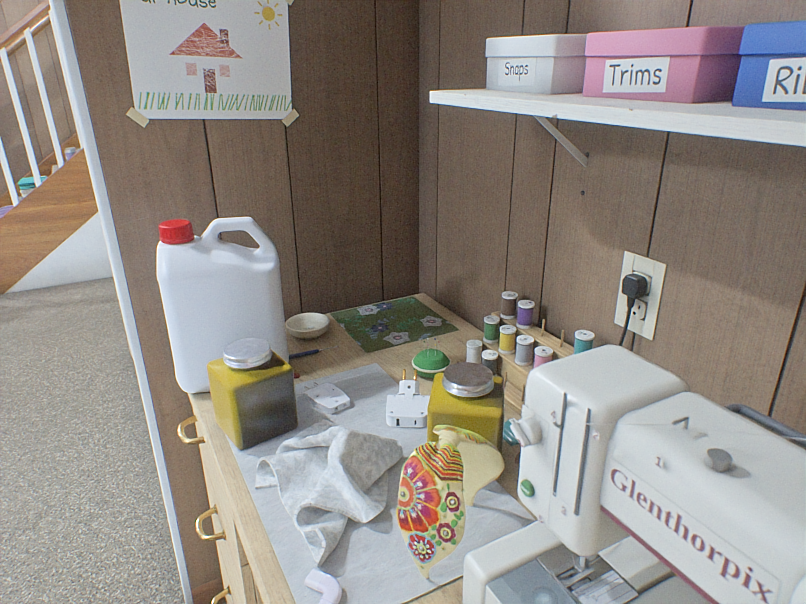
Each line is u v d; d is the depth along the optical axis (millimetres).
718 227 707
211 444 866
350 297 1348
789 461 371
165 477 1307
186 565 1392
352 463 744
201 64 1036
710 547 359
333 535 671
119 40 969
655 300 807
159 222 1095
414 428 891
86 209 3448
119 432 2144
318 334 1165
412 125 1272
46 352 2729
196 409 954
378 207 1302
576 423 431
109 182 1033
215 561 1427
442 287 1328
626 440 407
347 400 943
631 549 569
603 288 891
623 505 419
